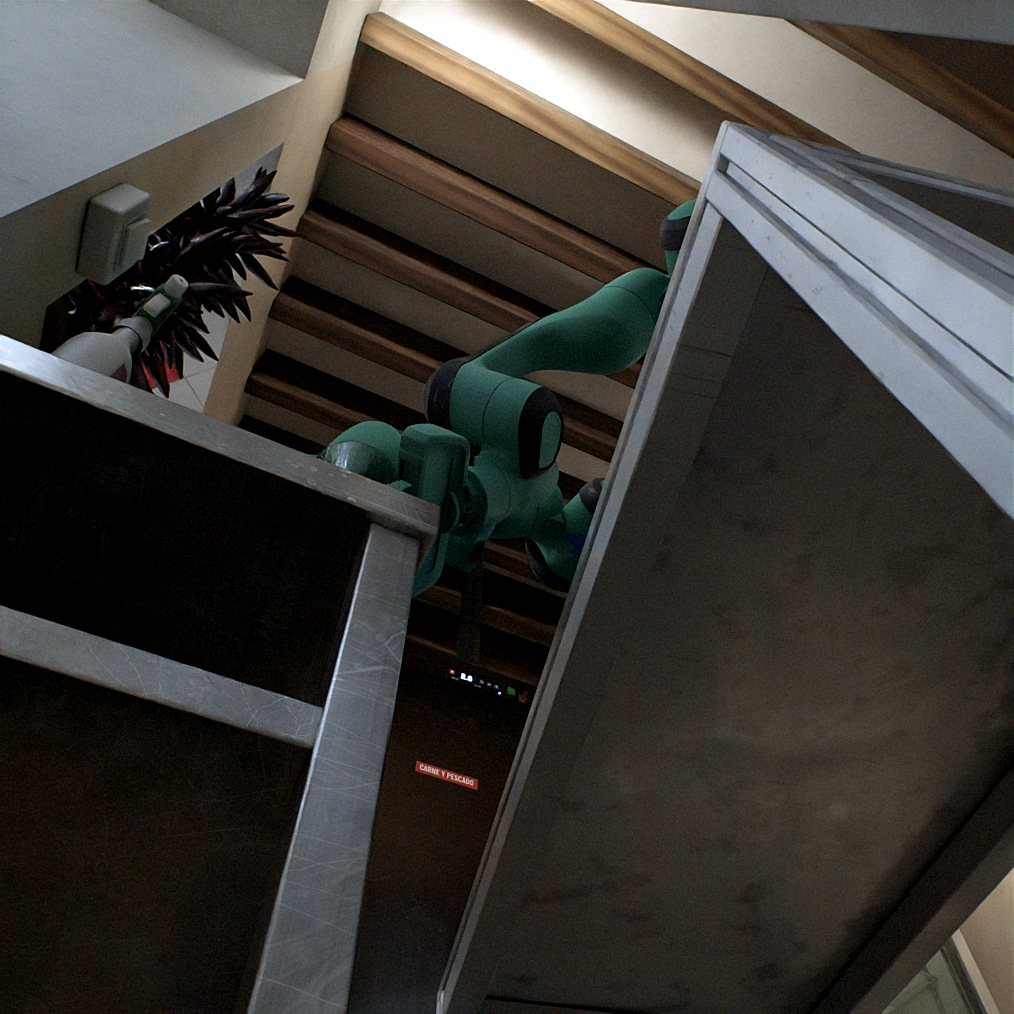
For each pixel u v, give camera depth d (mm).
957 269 219
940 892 781
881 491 573
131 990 559
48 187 741
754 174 390
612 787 742
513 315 2512
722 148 449
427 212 2583
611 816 764
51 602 646
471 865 1778
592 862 801
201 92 1224
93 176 808
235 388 2452
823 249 317
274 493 592
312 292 2650
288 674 688
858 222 278
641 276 1146
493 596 3204
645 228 2610
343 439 1083
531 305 2659
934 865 796
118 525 607
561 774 675
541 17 2299
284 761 435
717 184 446
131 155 894
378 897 1625
